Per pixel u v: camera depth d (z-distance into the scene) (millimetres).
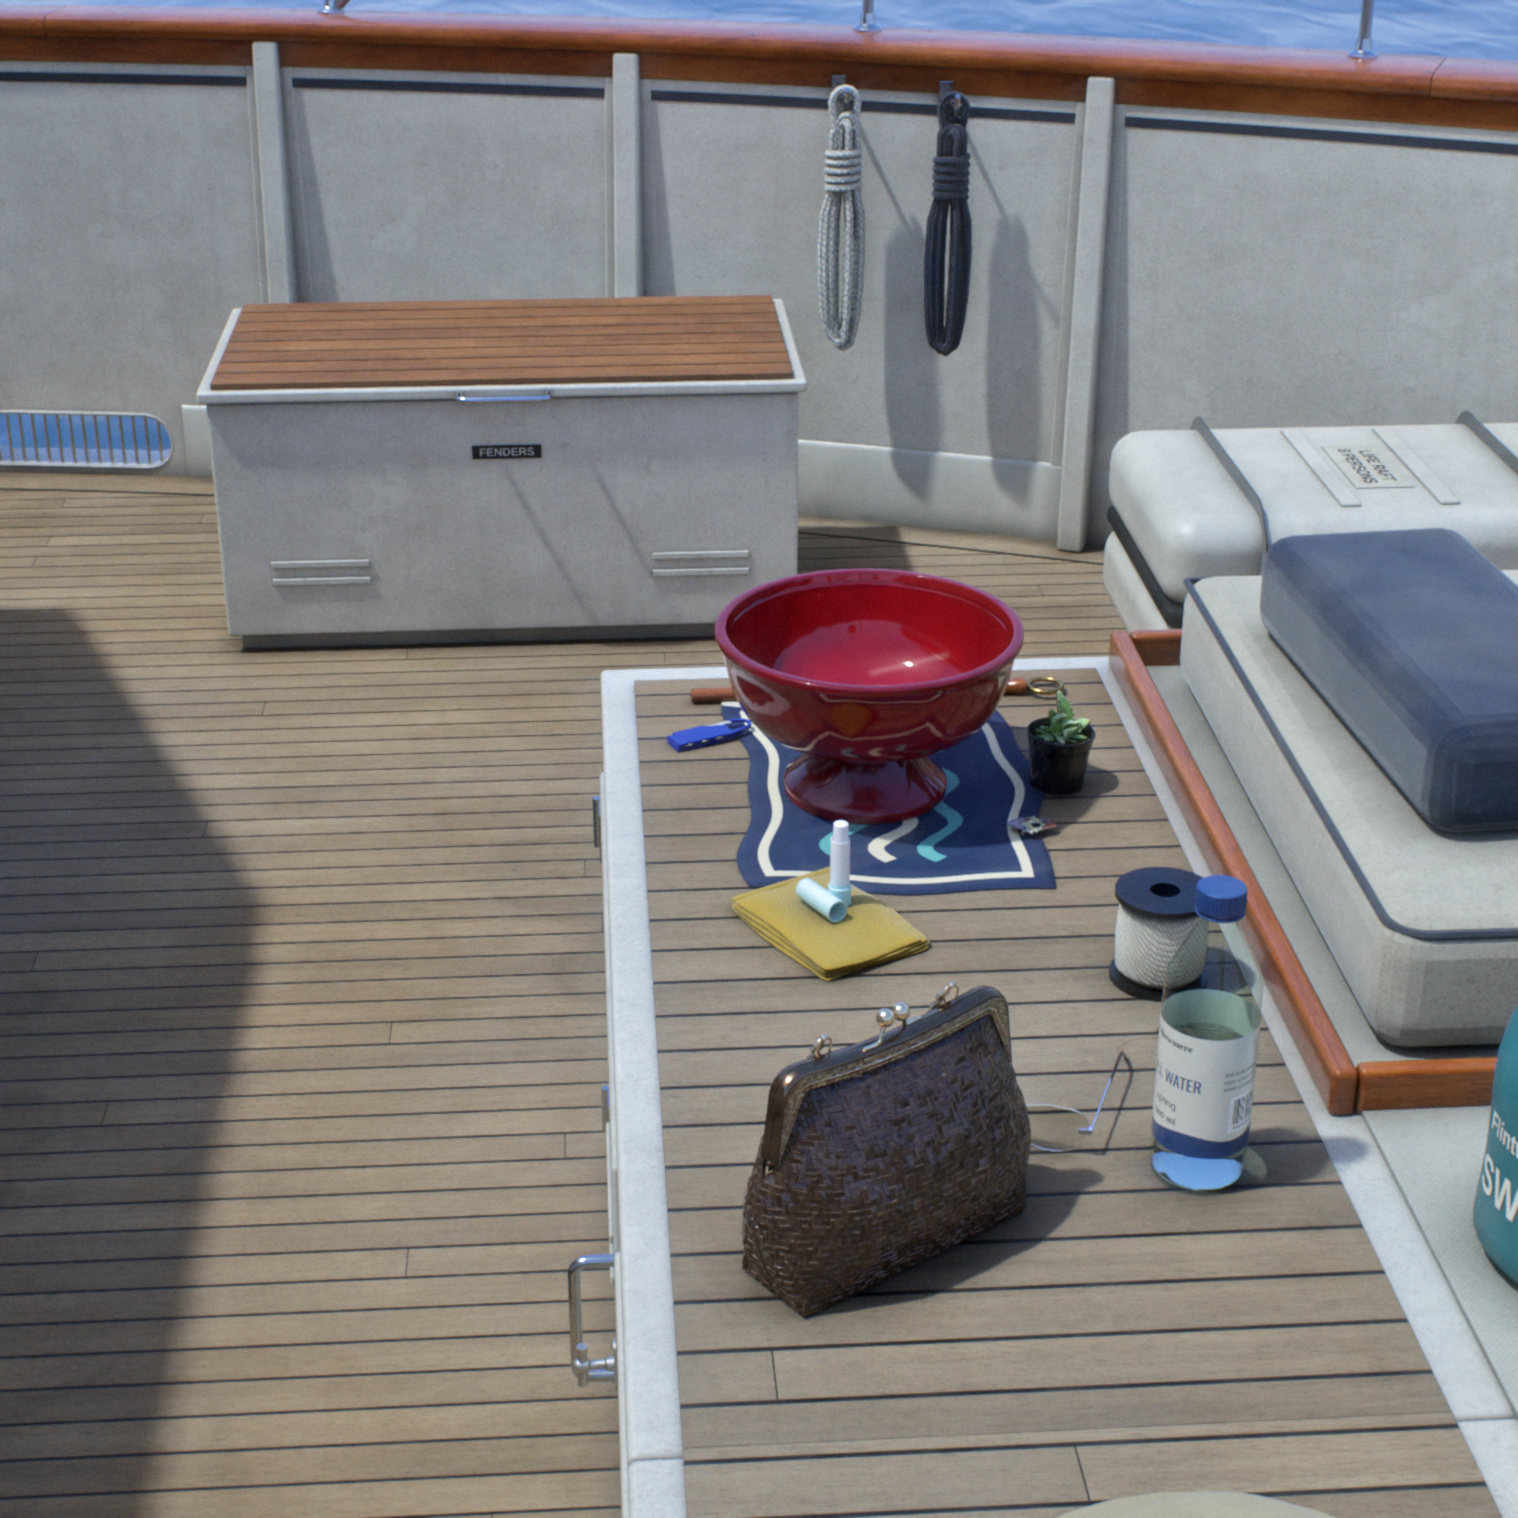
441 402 4027
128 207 4759
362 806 3680
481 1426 2464
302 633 4179
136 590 4442
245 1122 2940
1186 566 3715
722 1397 1591
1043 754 2346
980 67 4344
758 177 4544
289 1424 2467
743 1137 1852
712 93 4498
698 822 2310
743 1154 1832
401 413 4030
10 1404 2492
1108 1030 1987
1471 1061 1882
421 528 4115
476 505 4105
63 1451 2431
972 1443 1553
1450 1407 1591
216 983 3225
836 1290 1664
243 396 3985
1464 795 1994
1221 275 4381
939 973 2066
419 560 4138
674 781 2387
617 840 2288
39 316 4865
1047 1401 1588
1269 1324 1657
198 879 3477
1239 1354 1630
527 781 3756
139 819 3641
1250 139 4270
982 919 2147
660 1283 1703
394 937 3333
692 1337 1644
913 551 4623
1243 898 1709
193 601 4396
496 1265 2696
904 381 4635
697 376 4035
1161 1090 1773
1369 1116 1878
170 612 4350
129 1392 2509
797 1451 1546
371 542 4119
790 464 4114
